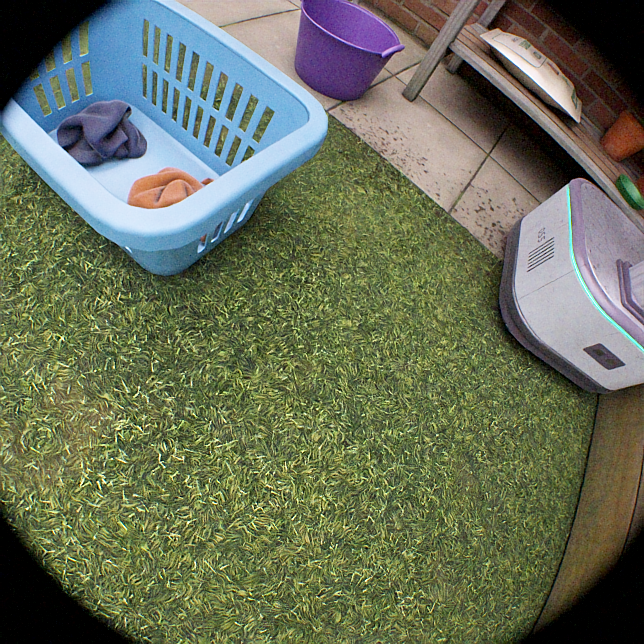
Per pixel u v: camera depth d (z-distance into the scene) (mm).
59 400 441
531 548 613
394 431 610
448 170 1003
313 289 665
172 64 562
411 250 807
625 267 626
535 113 913
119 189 594
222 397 526
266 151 425
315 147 481
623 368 661
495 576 565
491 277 878
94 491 415
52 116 562
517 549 602
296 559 473
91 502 409
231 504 473
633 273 602
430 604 508
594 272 588
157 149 658
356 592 480
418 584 516
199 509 455
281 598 444
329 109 913
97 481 422
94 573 375
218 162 660
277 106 522
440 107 1158
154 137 667
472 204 978
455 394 690
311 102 500
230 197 380
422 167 958
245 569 444
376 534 527
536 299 684
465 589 537
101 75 595
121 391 476
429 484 593
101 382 472
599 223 687
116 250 554
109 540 399
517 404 742
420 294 762
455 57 1275
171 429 483
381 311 704
